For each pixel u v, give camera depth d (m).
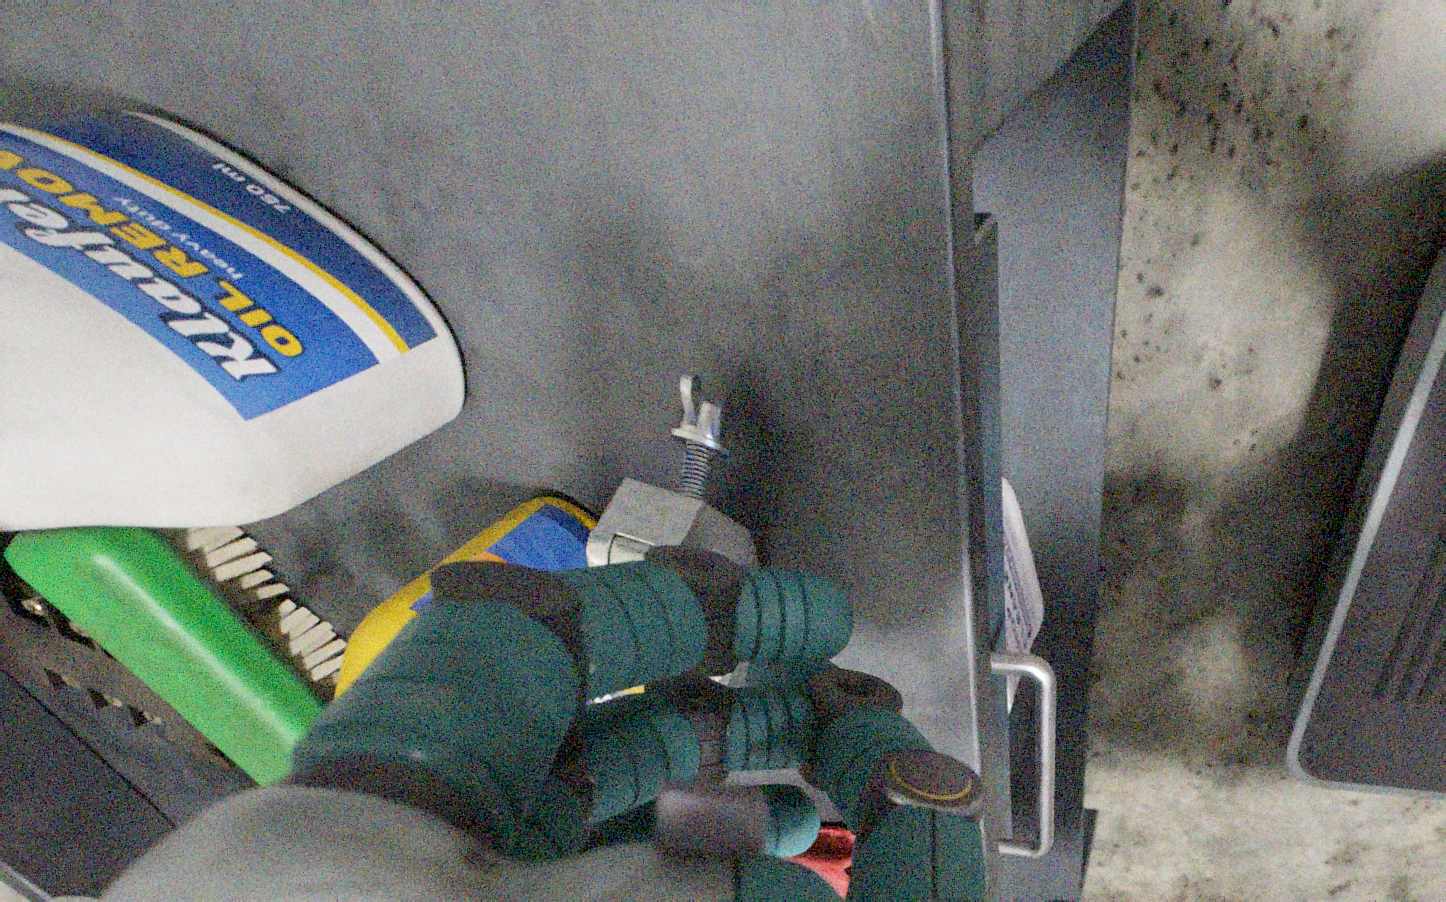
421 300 0.334
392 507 0.411
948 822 0.226
